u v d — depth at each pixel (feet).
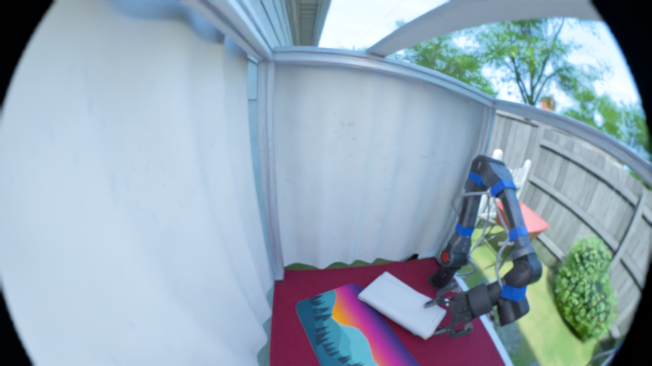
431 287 1.700
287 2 3.125
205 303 0.556
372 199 1.690
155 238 0.337
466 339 1.092
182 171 0.423
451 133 1.417
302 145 1.365
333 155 1.419
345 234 1.855
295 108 1.234
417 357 1.058
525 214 5.008
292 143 1.367
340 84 1.176
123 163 0.229
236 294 0.769
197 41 0.369
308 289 1.711
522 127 5.722
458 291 1.096
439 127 1.382
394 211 1.788
